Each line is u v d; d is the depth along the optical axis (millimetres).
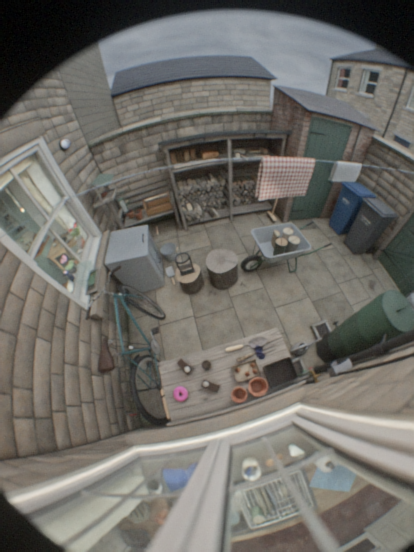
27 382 569
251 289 2465
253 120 1968
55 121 716
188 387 1134
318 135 1675
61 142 902
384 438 234
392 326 928
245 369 1189
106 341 1147
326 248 2851
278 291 2447
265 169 857
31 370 628
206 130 1979
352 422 391
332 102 1467
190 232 3041
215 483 339
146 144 1879
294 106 1429
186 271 2238
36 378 646
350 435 358
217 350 1255
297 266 2652
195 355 1239
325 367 1669
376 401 379
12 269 602
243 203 3205
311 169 940
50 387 734
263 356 1221
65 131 930
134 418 1568
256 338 1273
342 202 2536
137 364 1396
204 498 270
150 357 1688
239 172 2823
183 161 2246
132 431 1347
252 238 2937
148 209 2709
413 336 654
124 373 1752
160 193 2737
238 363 1211
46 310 888
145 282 2305
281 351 1244
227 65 2441
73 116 973
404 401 275
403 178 1587
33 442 429
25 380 560
